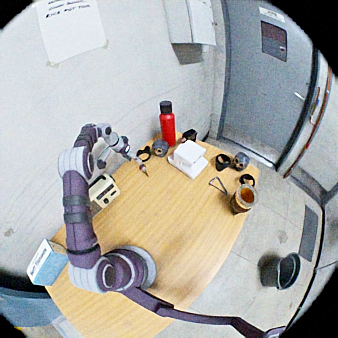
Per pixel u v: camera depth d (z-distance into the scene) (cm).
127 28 29.3
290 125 82.0
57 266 33.5
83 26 18.8
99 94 40.3
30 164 30.7
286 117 81.3
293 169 97.3
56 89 27.4
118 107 49.9
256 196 33.8
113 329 20.7
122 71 41.5
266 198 106.8
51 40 15.3
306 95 43.9
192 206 47.9
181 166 55.7
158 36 40.6
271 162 131.4
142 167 58.5
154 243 41.8
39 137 30.3
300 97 50.3
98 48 28.7
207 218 44.0
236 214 39.1
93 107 41.4
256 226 93.7
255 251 79.9
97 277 14.1
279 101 77.8
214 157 60.1
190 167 53.0
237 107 124.5
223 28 55.7
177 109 84.2
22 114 22.1
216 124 152.4
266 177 121.1
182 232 42.7
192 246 39.0
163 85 62.6
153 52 45.4
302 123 62.8
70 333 37.2
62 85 28.2
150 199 52.4
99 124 34.0
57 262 33.4
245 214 41.3
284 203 95.9
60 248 38.4
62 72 25.6
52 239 45.1
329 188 51.4
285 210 91.0
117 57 36.0
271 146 119.1
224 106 128.0
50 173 38.6
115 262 21.6
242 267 75.3
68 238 15.2
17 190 28.4
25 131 25.3
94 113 43.0
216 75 105.0
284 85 61.0
